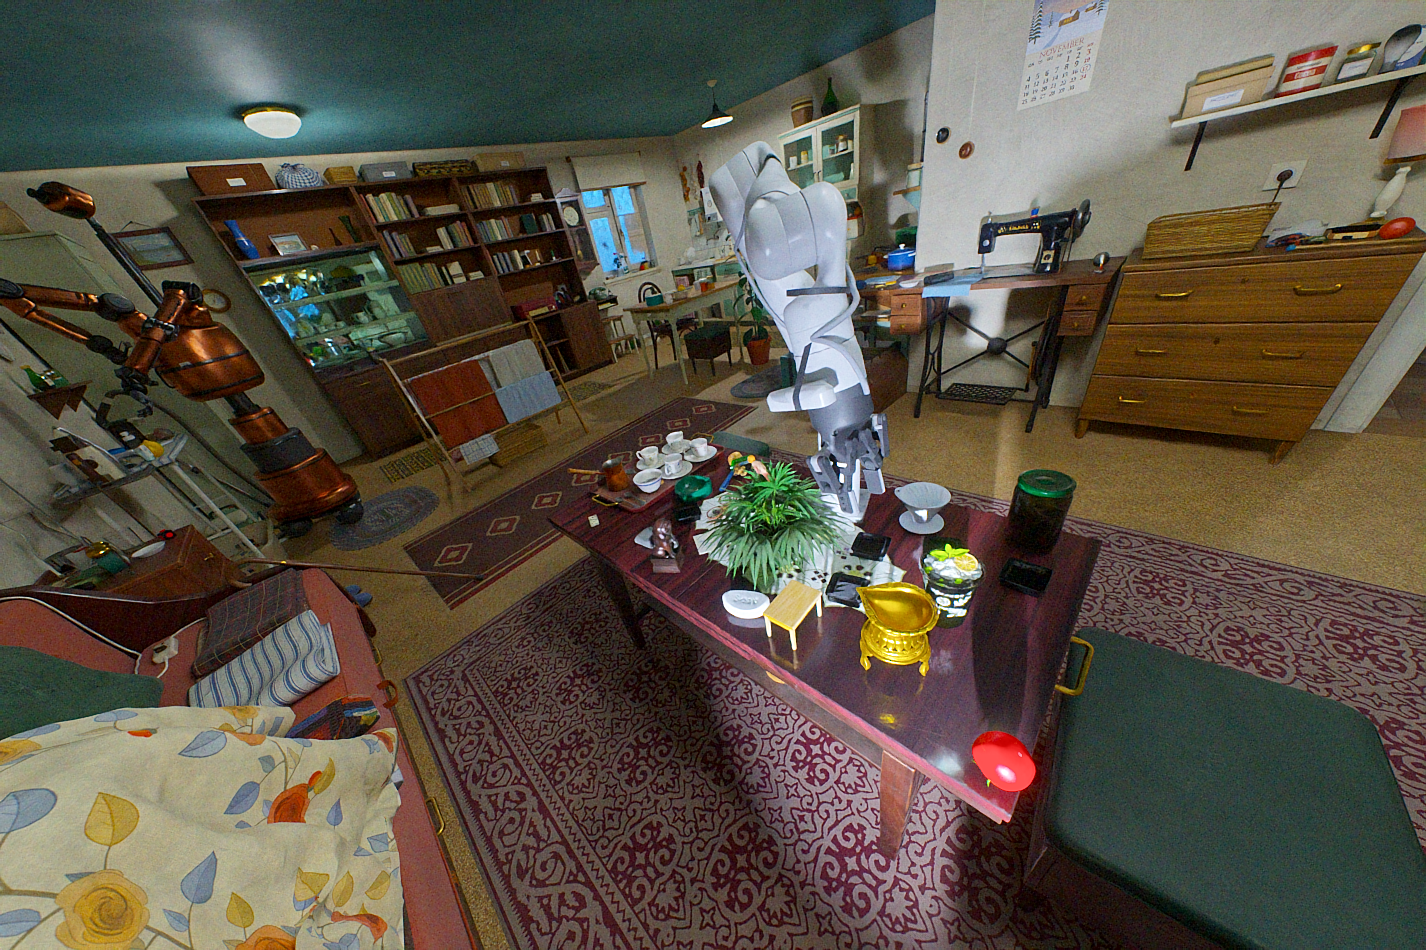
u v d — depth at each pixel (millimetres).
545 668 1552
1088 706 738
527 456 3359
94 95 2079
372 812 726
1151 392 1835
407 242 3863
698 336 4030
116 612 1348
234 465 3218
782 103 4605
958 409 2632
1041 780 841
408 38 2199
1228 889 534
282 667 1138
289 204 3470
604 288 5482
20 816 334
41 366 2518
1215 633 1200
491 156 4100
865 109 3974
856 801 1030
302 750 590
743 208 648
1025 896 796
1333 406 1788
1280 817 576
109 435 2704
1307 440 1798
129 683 1098
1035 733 564
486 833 1128
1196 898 534
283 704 1018
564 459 3154
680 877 973
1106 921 656
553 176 4812
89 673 1057
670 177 5842
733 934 879
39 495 1795
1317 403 1547
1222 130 1638
